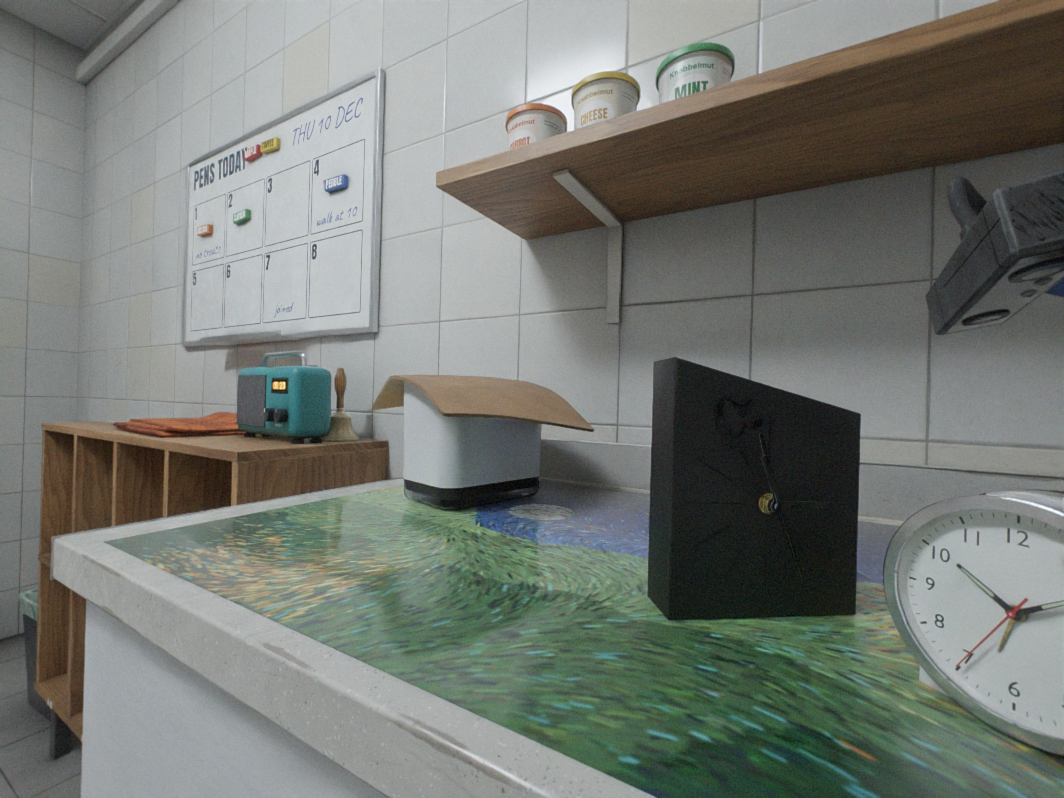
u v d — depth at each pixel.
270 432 0.947
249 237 1.343
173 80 1.634
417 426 0.583
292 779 0.268
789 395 0.301
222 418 1.255
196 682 0.327
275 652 0.247
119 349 1.842
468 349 0.942
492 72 0.921
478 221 0.933
